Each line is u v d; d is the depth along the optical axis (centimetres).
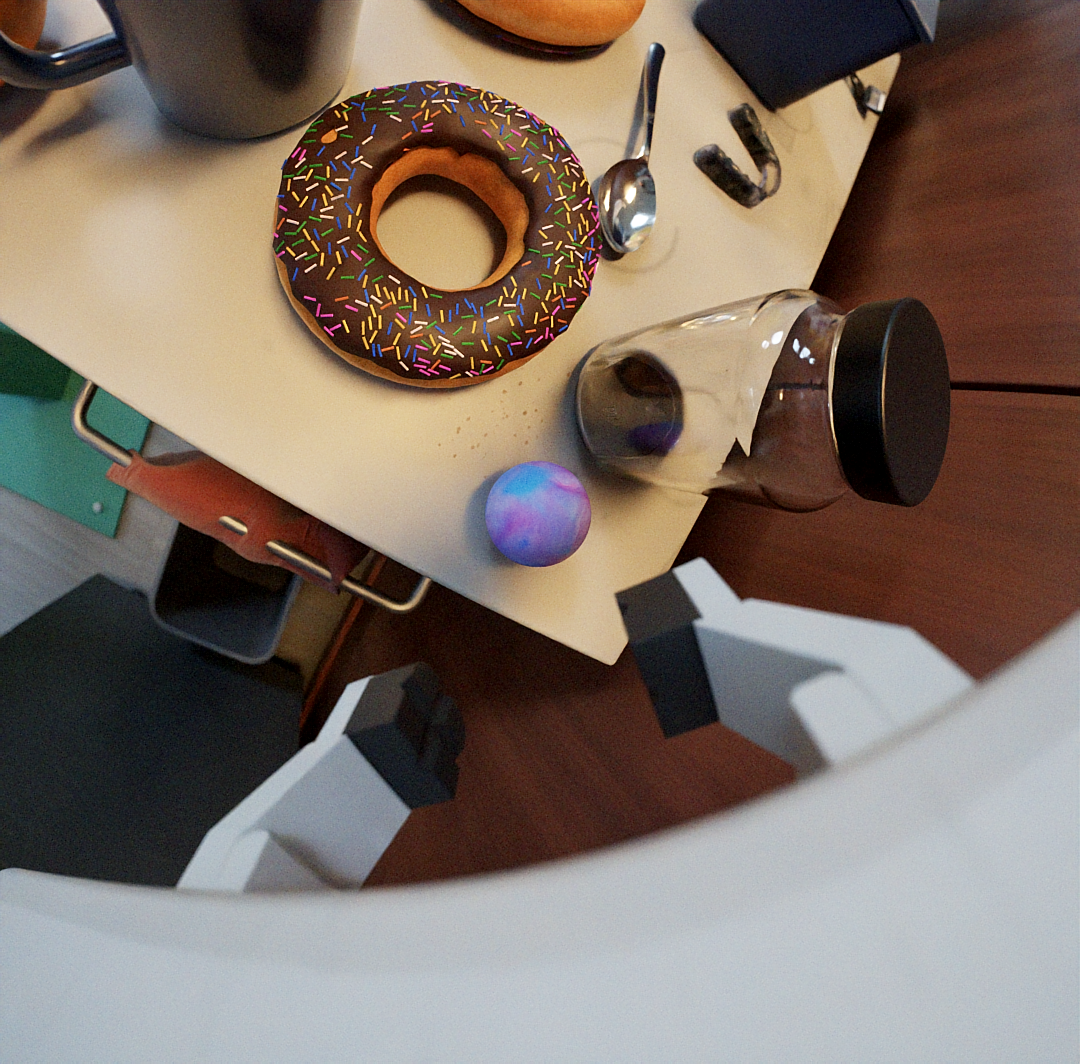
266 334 11.5
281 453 12.6
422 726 6.2
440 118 9.5
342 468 13.6
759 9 12.3
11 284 6.8
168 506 19.4
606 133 14.7
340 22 6.7
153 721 41.5
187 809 34.6
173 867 27.4
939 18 25.6
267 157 9.8
